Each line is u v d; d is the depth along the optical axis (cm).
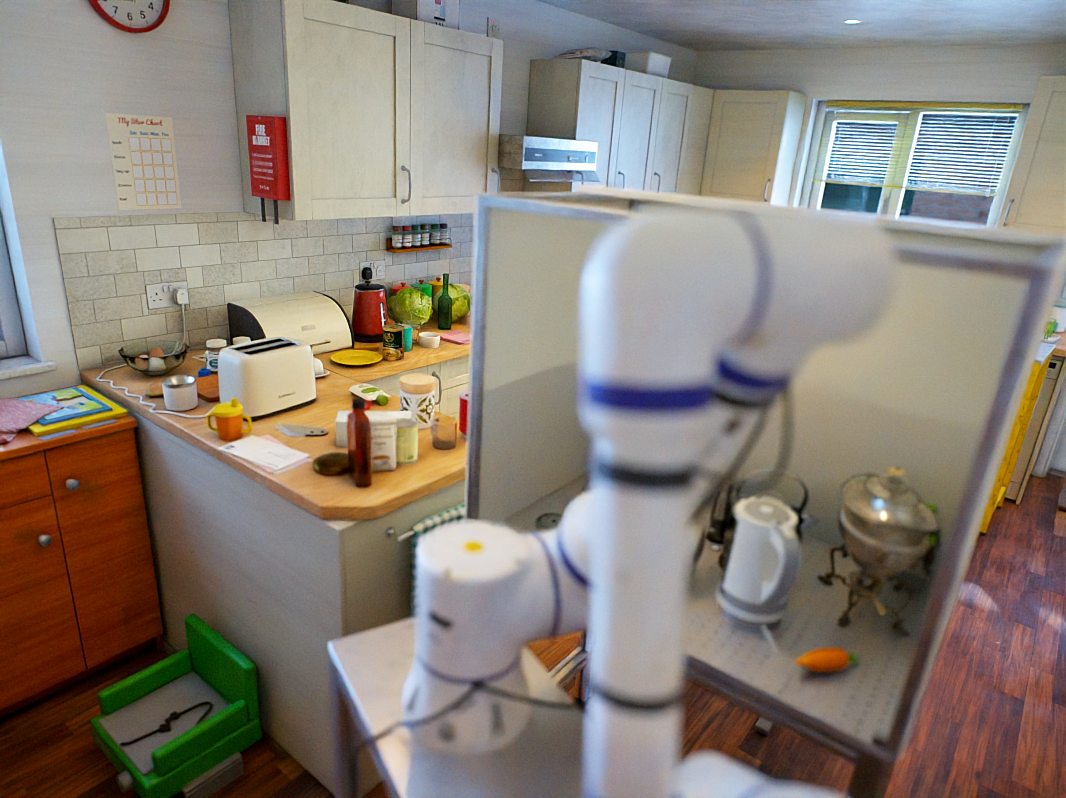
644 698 63.2
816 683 125.3
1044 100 360.9
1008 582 316.6
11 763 196.4
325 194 255.7
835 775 210.5
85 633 218.2
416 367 273.7
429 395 205.9
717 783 74.3
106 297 236.3
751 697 126.0
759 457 177.1
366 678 114.2
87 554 212.2
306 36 234.1
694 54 497.7
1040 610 297.7
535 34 365.9
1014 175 375.8
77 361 234.7
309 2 231.1
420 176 287.5
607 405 57.9
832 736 117.9
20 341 230.1
